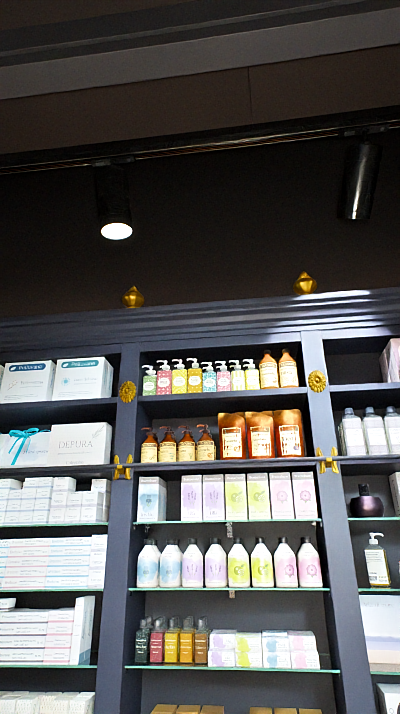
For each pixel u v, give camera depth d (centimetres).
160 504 194.2
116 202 173.2
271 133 178.5
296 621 188.0
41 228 305.1
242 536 204.1
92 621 184.2
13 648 173.7
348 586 163.8
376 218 271.8
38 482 199.5
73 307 274.4
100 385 214.5
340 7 167.5
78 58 177.7
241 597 194.2
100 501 196.7
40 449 214.0
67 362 222.1
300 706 176.4
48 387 219.4
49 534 216.0
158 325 215.9
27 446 216.6
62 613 176.4
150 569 179.3
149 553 182.3
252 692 180.2
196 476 191.4
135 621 182.1
